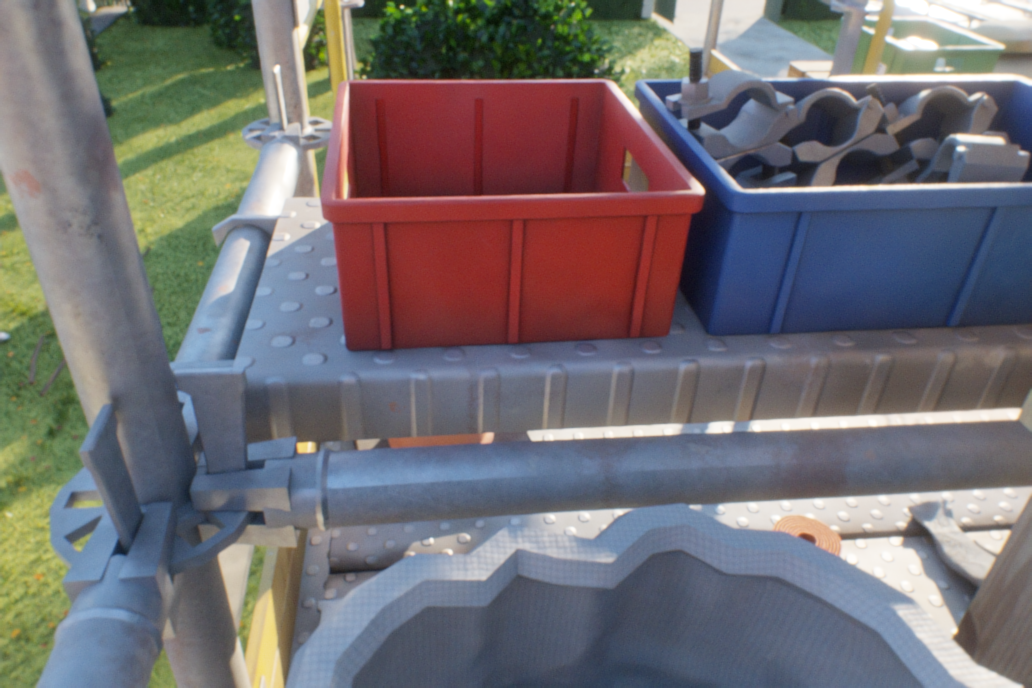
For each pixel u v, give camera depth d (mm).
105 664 372
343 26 1792
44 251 367
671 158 583
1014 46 2360
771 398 600
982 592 459
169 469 455
